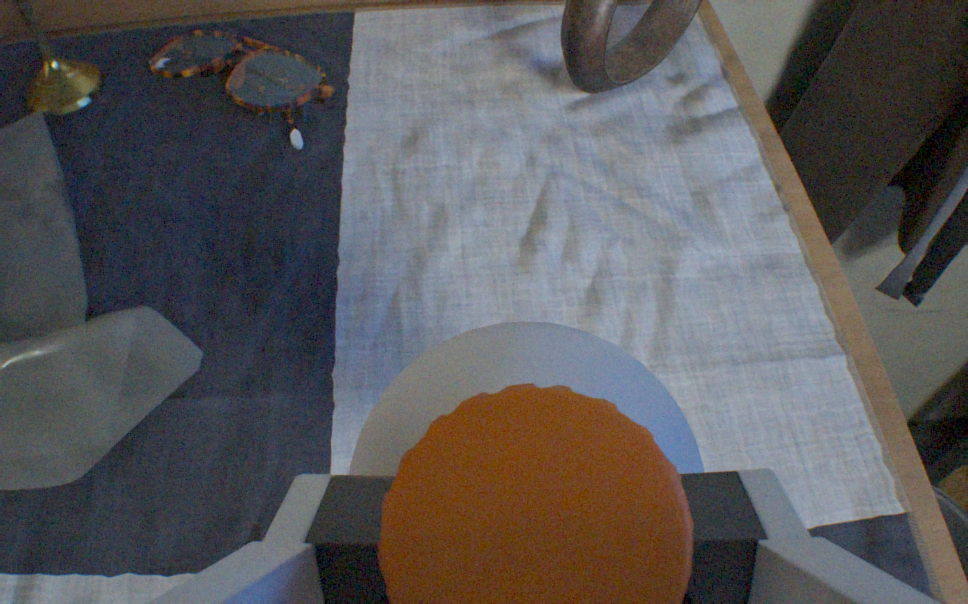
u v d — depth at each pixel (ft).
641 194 1.287
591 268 1.187
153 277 1.165
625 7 1.644
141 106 1.423
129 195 1.274
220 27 1.586
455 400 0.352
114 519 0.925
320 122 1.388
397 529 0.244
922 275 1.896
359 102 1.424
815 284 1.176
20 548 0.895
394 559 0.242
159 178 1.296
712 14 1.645
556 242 1.218
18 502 0.933
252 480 0.964
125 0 1.560
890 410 1.041
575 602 0.238
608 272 1.183
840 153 1.830
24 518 0.920
